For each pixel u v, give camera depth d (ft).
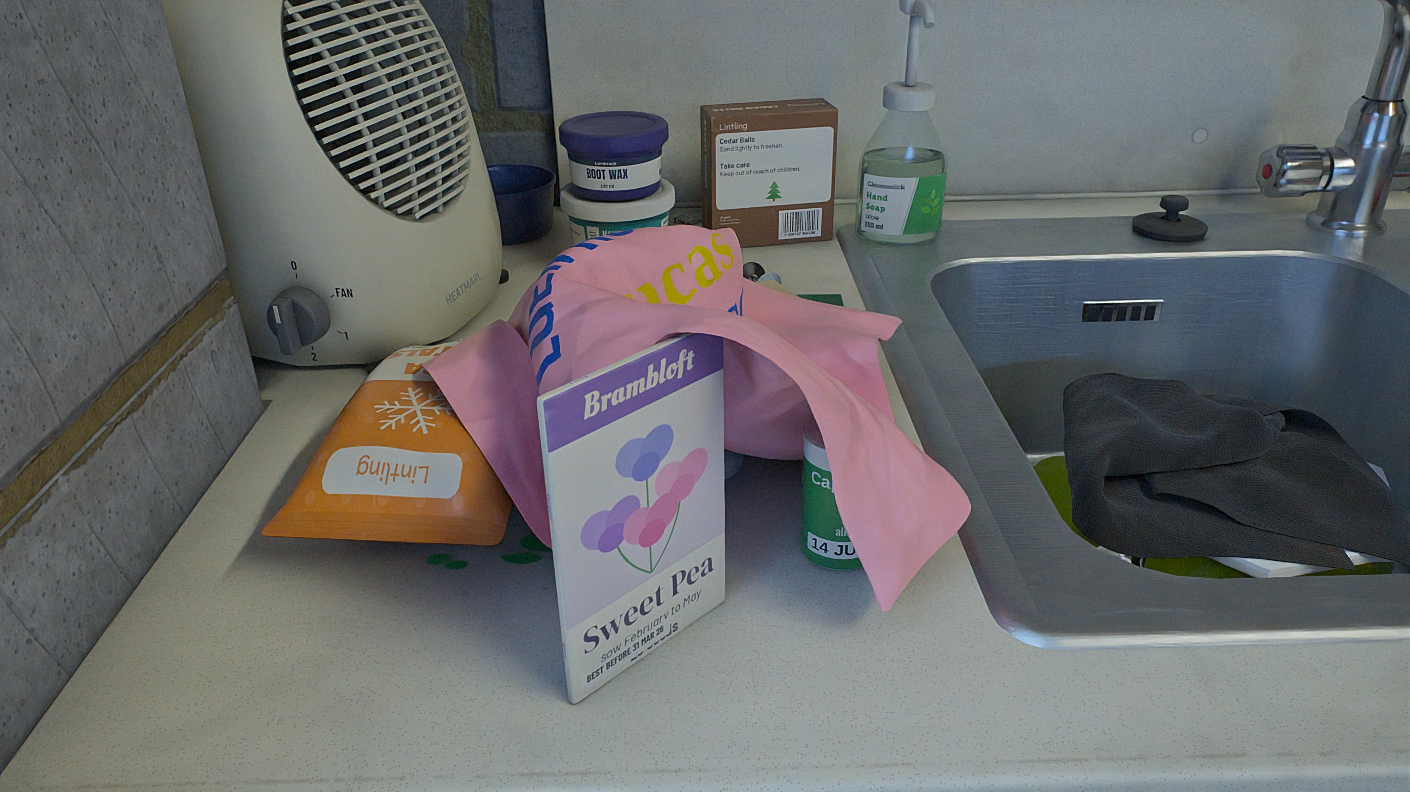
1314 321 2.454
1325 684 1.205
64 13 1.293
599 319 1.291
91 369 1.332
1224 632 1.270
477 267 2.176
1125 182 2.828
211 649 1.297
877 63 2.664
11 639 1.162
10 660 1.160
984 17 2.614
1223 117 2.746
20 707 1.175
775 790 1.094
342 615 1.349
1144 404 2.202
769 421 1.405
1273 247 2.450
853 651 1.270
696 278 1.540
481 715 1.189
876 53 2.652
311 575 1.425
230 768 1.127
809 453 1.352
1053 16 2.616
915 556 1.282
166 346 1.539
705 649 1.279
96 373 1.343
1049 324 2.494
